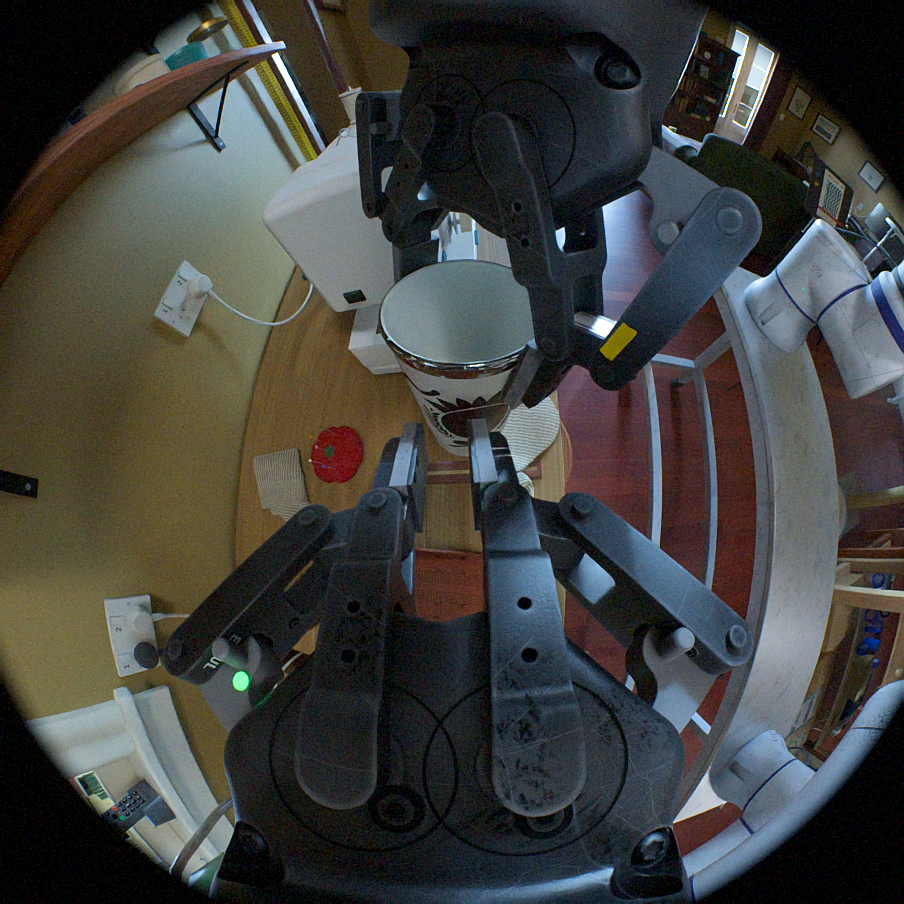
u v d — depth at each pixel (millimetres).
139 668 149
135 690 128
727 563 839
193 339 318
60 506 107
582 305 78
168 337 269
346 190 131
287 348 469
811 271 183
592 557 57
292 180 145
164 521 270
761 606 271
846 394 785
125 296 177
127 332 196
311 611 62
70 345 112
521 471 353
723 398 1002
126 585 183
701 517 915
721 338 678
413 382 118
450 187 62
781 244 823
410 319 132
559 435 359
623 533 56
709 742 222
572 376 1140
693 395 1034
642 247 1264
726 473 930
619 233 1310
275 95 228
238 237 358
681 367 883
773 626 241
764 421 338
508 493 68
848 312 134
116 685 103
